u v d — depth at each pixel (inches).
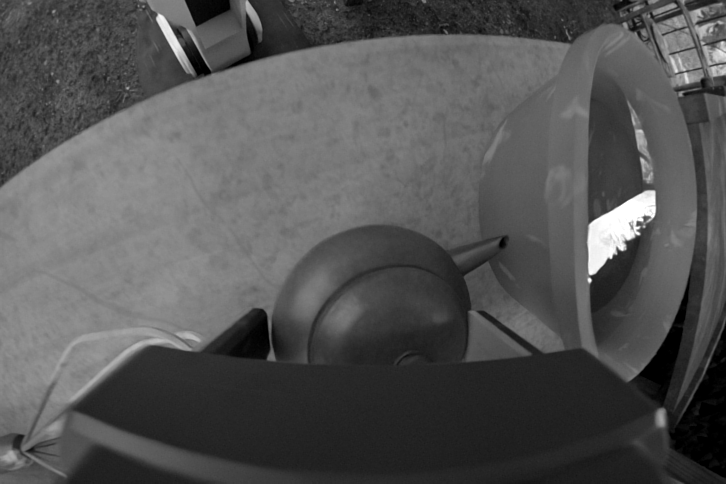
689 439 13.10
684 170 4.90
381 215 5.77
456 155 6.09
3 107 19.32
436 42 5.68
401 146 5.73
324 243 4.21
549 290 4.08
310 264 4.00
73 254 4.12
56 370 3.04
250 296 5.25
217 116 4.71
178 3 10.77
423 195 5.97
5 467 2.30
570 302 3.28
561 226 3.19
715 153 9.44
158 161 4.49
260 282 5.28
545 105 3.95
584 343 3.34
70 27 21.35
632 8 49.47
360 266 3.86
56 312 4.04
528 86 6.53
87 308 4.29
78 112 24.52
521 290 5.29
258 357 3.75
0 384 3.39
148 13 20.42
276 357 4.10
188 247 4.84
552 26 43.11
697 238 9.69
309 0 31.09
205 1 13.52
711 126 9.09
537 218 4.01
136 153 4.34
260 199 5.12
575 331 3.37
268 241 5.24
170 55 22.18
